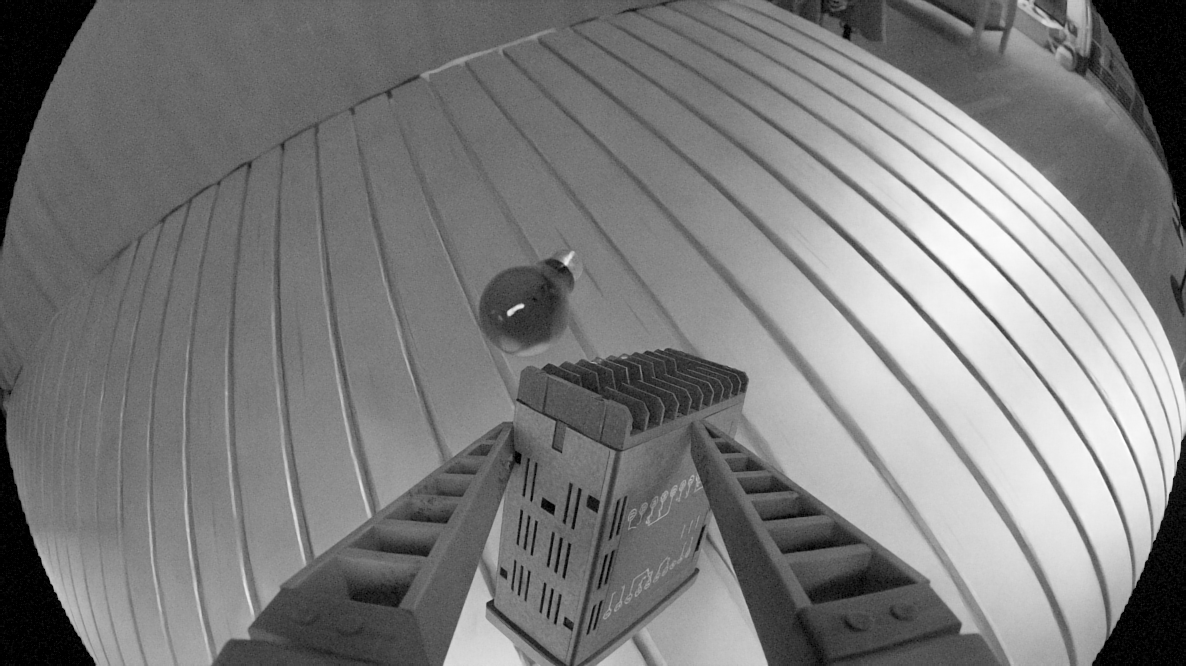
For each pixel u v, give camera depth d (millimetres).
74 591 225
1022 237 352
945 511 240
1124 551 171
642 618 181
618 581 155
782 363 313
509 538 164
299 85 552
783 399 299
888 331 316
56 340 452
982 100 1996
